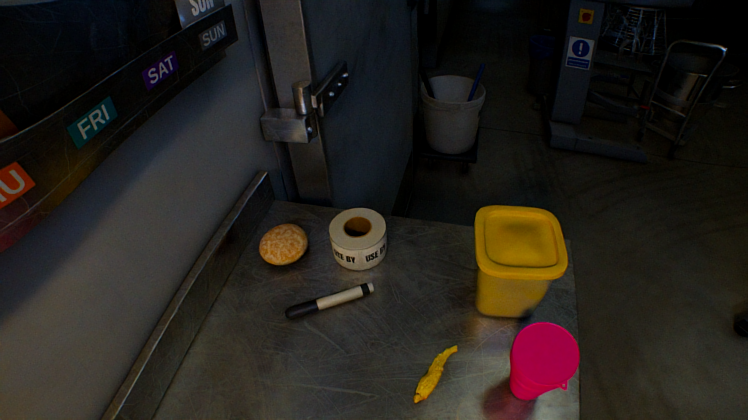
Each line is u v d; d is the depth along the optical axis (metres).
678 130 2.220
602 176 2.139
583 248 1.747
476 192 2.098
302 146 0.777
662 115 2.192
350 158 0.959
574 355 0.380
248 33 0.602
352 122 0.935
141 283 0.445
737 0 2.876
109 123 0.331
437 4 3.078
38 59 0.271
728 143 2.353
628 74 3.310
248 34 0.603
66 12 0.286
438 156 2.104
